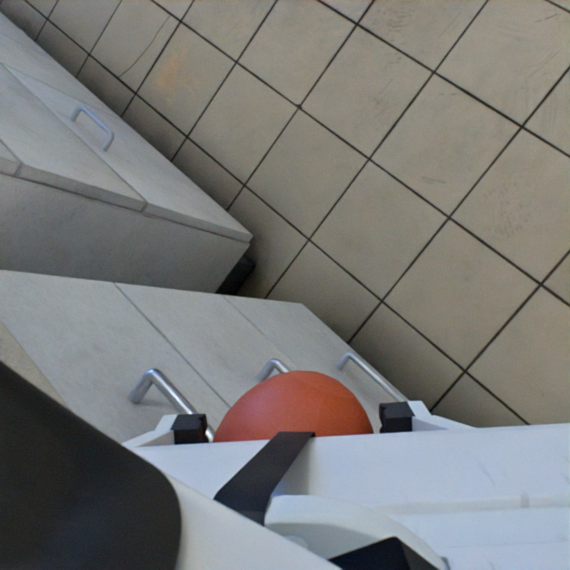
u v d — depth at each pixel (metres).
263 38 1.330
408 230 1.158
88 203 0.793
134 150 1.145
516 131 1.084
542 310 1.045
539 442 0.144
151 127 1.449
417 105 1.167
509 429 0.153
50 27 1.624
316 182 1.249
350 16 1.242
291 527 0.094
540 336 1.044
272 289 1.277
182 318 0.697
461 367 1.097
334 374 0.886
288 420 0.186
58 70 1.363
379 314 1.171
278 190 1.287
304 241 1.252
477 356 1.087
